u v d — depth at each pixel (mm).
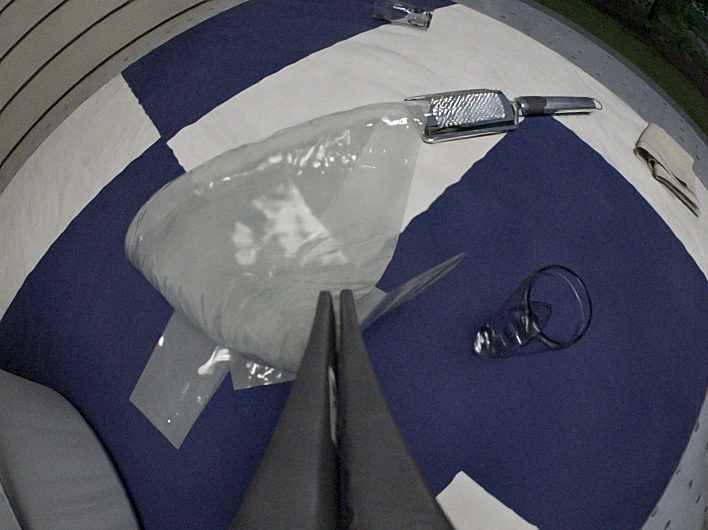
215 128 290
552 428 175
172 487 157
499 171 263
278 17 404
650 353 190
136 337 203
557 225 241
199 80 333
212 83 327
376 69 325
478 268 225
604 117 312
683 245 233
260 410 186
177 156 275
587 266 225
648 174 274
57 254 233
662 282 216
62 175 282
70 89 440
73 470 104
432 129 269
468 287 220
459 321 210
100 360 193
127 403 181
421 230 238
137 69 372
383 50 345
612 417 172
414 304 215
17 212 263
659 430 158
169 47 393
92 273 225
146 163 275
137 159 279
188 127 291
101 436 166
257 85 318
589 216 245
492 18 415
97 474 124
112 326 205
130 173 271
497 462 167
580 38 428
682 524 98
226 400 188
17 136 370
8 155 375
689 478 125
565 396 184
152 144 287
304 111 295
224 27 403
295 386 57
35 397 120
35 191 276
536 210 247
